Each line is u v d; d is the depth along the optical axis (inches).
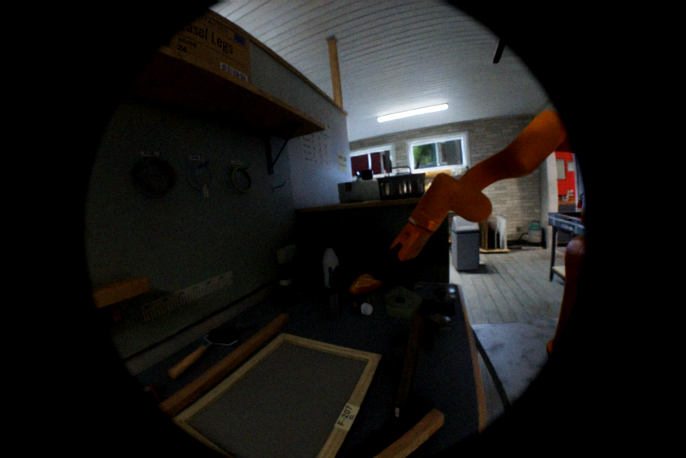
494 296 94.96
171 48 14.05
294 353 20.78
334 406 14.39
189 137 24.50
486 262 141.18
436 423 10.53
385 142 205.82
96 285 15.45
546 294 86.79
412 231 21.58
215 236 27.68
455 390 14.76
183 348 22.89
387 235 38.18
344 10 57.92
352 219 40.40
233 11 51.76
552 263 96.60
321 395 15.49
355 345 21.97
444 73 98.47
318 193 54.87
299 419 13.49
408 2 54.15
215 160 27.91
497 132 166.45
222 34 19.60
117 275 17.39
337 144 67.22
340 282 30.75
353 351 20.00
